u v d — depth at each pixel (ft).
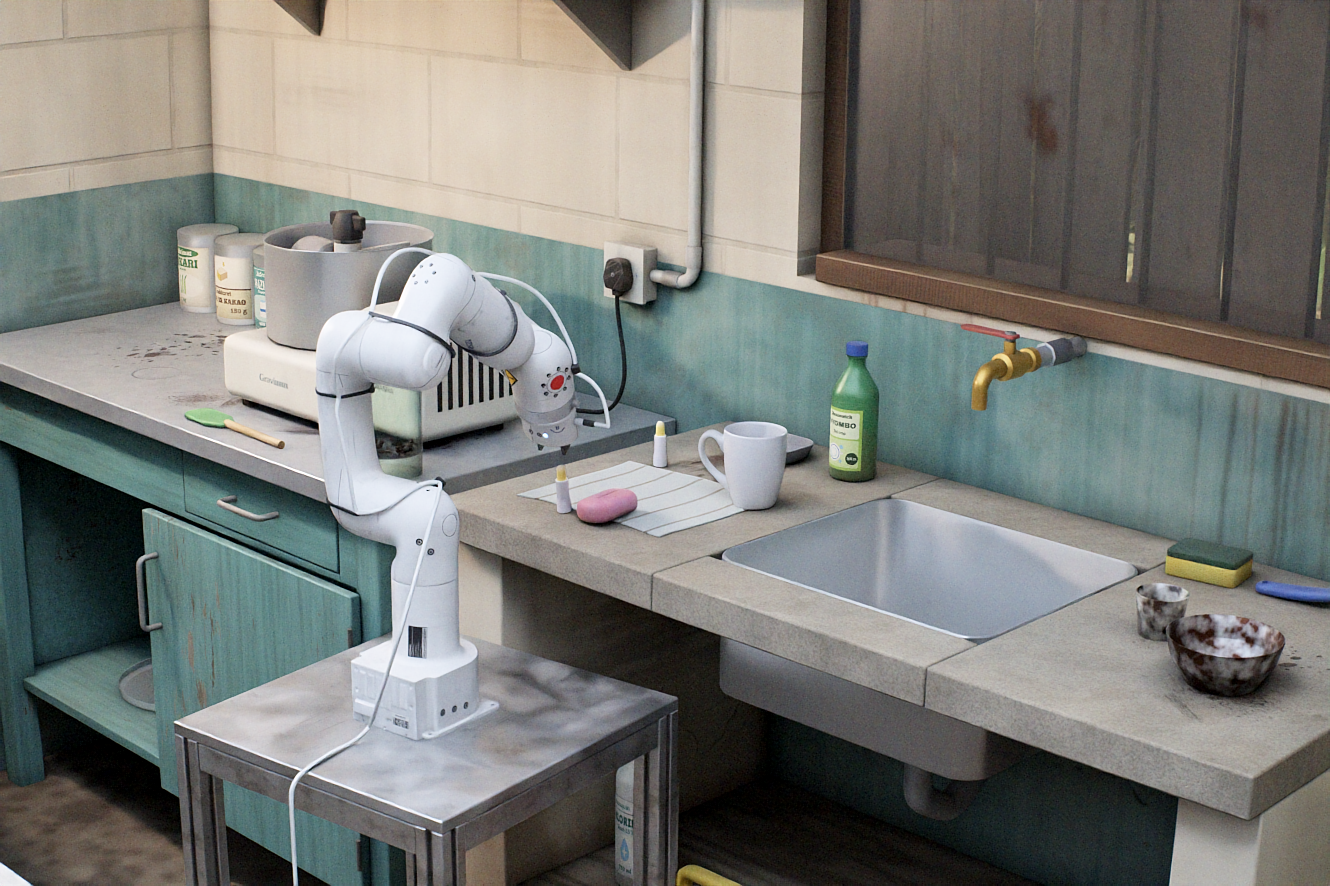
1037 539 9.041
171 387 11.492
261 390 10.896
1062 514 9.352
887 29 10.181
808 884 9.887
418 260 10.791
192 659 11.142
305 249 11.052
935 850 10.229
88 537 13.262
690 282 10.715
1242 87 8.593
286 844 10.843
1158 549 8.907
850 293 10.068
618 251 10.951
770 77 10.157
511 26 11.362
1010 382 9.505
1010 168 10.318
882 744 8.304
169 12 13.104
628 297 10.964
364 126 12.409
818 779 10.813
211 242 13.109
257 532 10.586
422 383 7.996
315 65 12.634
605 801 10.186
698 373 10.866
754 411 10.642
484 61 11.566
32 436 12.101
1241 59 8.570
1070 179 9.334
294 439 10.554
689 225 10.622
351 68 12.395
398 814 7.687
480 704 8.547
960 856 10.168
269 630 10.554
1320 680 7.519
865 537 9.507
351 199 12.616
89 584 13.336
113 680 12.972
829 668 7.968
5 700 12.998
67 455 11.844
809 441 10.142
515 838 9.788
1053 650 7.796
